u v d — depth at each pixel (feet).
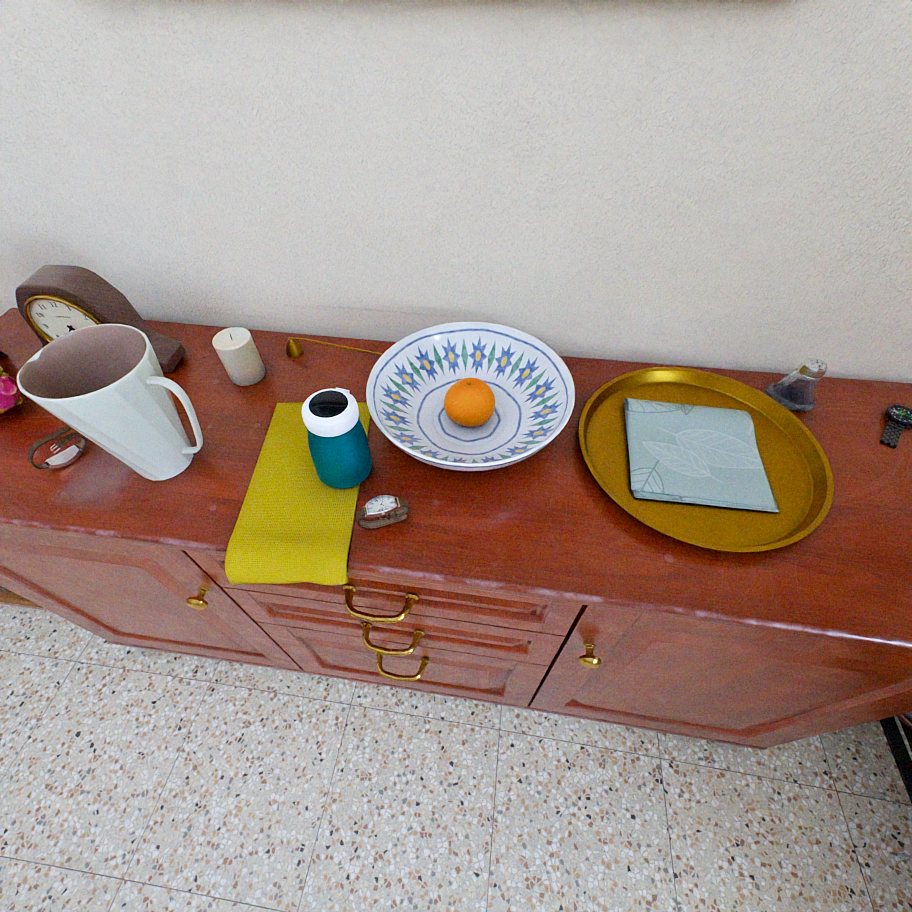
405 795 3.729
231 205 2.436
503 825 3.607
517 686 3.334
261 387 2.644
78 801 3.753
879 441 2.337
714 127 1.890
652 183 2.072
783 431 2.376
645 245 2.281
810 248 2.188
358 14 1.786
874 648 1.949
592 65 1.797
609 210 2.182
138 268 2.832
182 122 2.168
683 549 1.988
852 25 1.630
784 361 2.670
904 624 1.788
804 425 2.313
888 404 2.490
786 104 1.807
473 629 2.531
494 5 1.711
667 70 1.778
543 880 3.417
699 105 1.844
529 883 3.408
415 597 2.258
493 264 2.469
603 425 2.420
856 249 2.166
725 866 3.457
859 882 3.407
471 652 2.865
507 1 1.698
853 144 1.874
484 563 1.960
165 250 2.706
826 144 1.885
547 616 2.227
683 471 2.204
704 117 1.870
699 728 3.483
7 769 3.896
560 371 2.330
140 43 1.964
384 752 3.908
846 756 3.864
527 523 2.076
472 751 3.902
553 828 3.593
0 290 3.140
